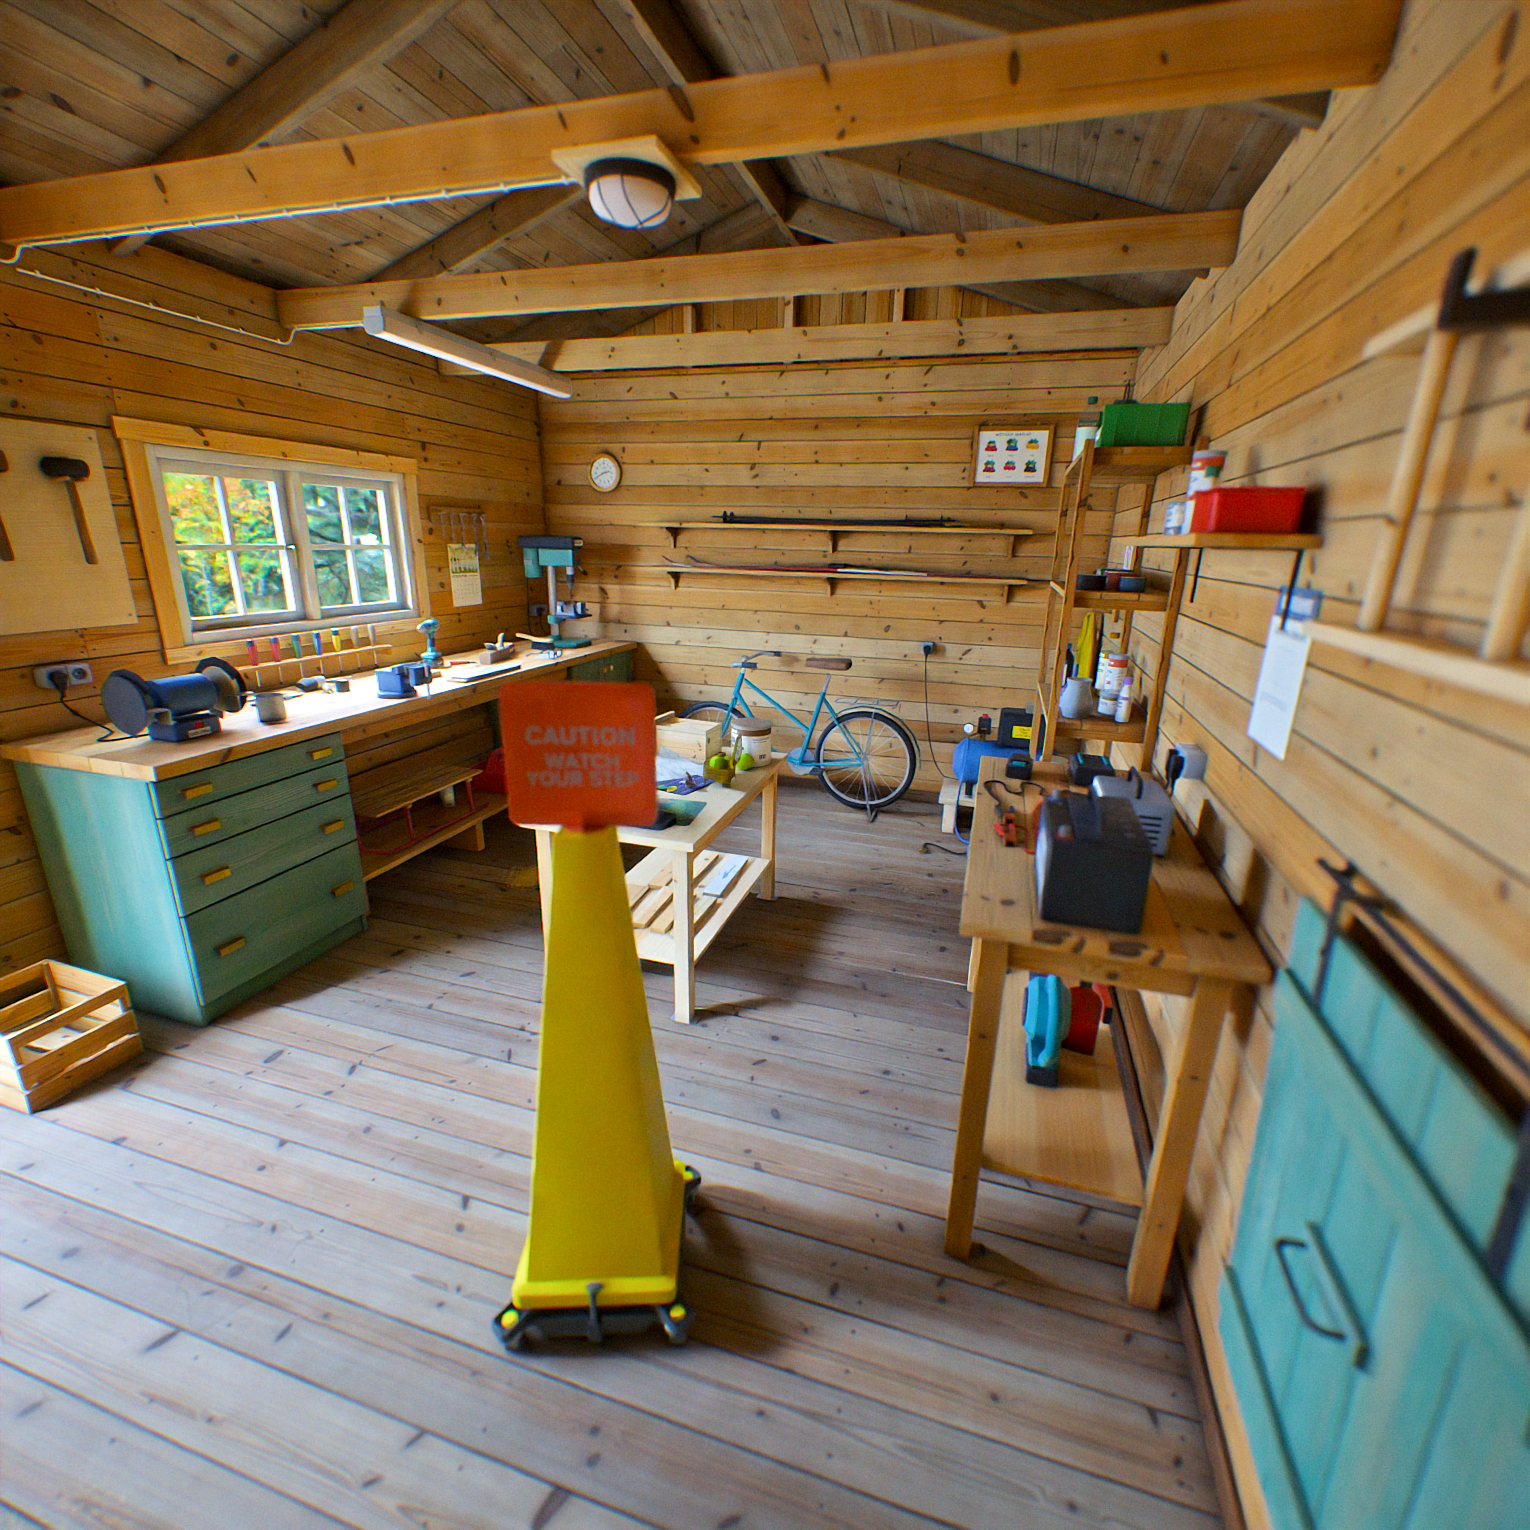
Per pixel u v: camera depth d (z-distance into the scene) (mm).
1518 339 826
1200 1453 1310
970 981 2633
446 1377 1399
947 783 4292
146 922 2292
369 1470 1258
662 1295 1423
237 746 2303
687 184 1641
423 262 3065
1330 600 1225
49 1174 1813
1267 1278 1105
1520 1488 592
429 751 3924
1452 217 986
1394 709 994
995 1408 1371
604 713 1242
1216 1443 1275
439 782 3520
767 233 3545
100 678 2494
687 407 4335
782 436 4227
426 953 2800
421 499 3767
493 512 4302
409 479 3658
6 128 2013
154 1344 1443
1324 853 1147
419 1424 1324
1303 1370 973
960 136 2367
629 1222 1411
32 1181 1793
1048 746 2466
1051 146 2222
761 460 4296
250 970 2468
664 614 4733
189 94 2080
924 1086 2181
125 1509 1201
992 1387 1405
